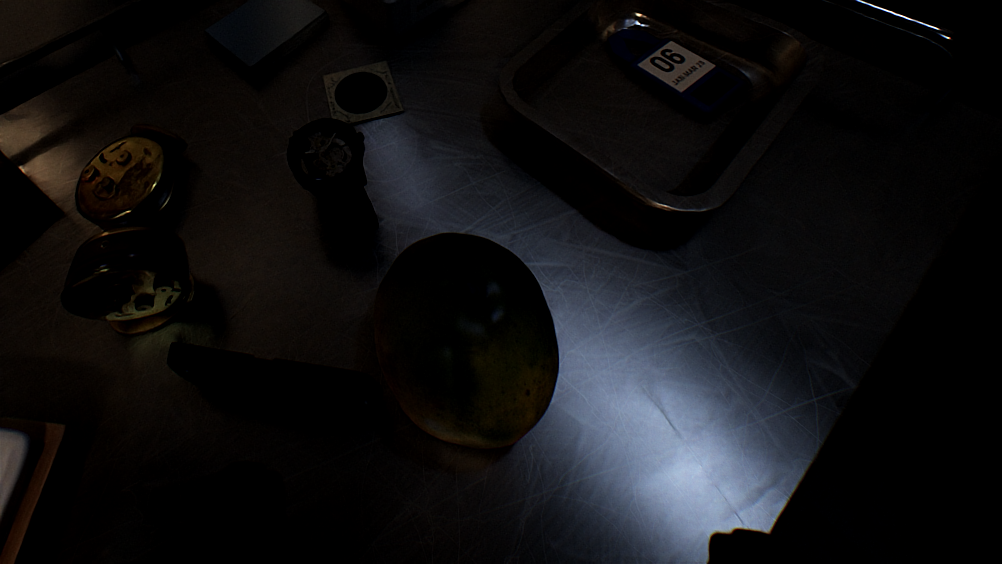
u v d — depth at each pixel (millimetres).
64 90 431
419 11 405
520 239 281
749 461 203
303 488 218
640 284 255
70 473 235
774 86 317
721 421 213
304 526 209
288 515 212
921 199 264
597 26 374
